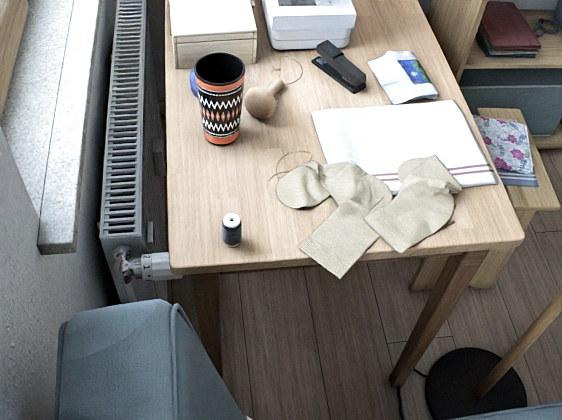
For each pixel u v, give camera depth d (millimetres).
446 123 1121
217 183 1009
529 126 2038
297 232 959
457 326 1704
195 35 1119
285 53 1225
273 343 1642
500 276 1814
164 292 1465
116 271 998
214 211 974
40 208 758
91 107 1170
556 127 2122
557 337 1698
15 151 813
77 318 592
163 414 525
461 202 1017
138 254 1056
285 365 1605
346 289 1757
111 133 1146
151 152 1356
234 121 1017
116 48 1306
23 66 920
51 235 734
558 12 1875
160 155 1362
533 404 1572
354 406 1547
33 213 722
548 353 1666
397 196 1008
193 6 1166
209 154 1047
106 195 1061
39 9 1013
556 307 1153
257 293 1732
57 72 915
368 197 994
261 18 1294
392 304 1736
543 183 1447
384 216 974
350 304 1728
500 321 1721
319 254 933
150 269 993
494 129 1526
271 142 1073
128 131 1151
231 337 1645
